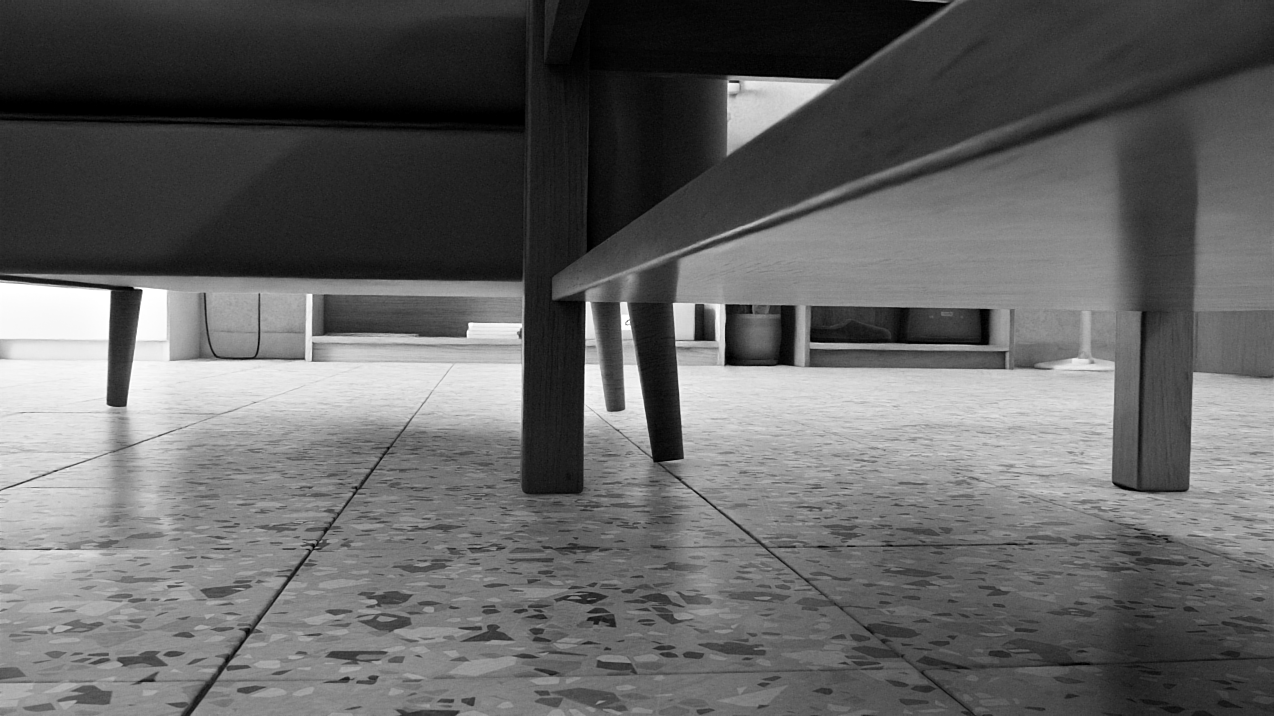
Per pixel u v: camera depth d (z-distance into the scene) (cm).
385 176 105.6
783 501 88.3
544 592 56.9
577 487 90.1
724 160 25.5
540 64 88.9
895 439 139.4
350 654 45.7
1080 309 91.6
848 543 71.2
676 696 41.1
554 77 89.0
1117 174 13.6
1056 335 439.4
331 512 79.8
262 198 104.7
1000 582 60.7
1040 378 330.5
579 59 89.2
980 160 12.7
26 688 40.5
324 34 100.9
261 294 405.8
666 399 110.3
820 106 18.1
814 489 95.1
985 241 24.1
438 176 106.0
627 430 146.7
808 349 393.5
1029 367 432.8
